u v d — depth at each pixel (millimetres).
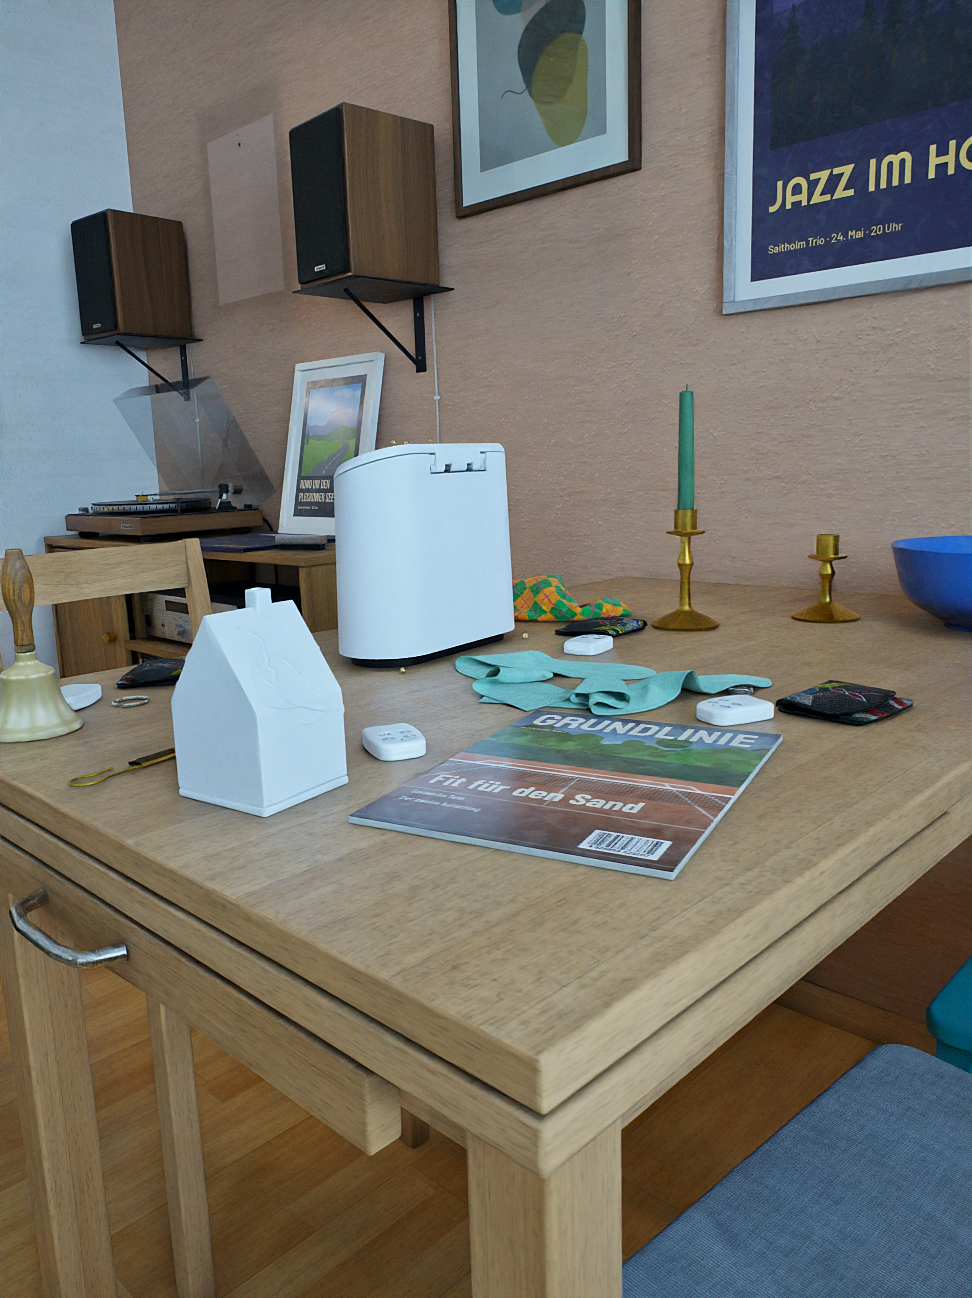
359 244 1873
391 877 533
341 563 1063
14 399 2692
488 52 1858
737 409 1630
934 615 1190
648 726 792
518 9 1795
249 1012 530
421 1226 1266
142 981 623
